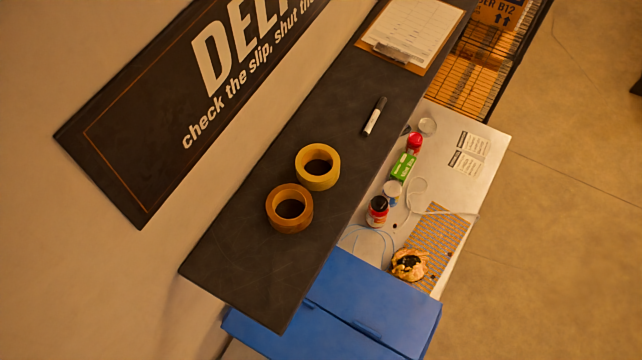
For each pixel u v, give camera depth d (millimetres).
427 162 2032
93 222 698
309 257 1044
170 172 812
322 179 1088
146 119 687
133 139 681
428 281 1768
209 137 879
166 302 1063
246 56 867
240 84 894
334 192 1126
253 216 1092
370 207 1769
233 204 1107
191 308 1221
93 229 705
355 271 1487
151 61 640
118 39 580
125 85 615
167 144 765
